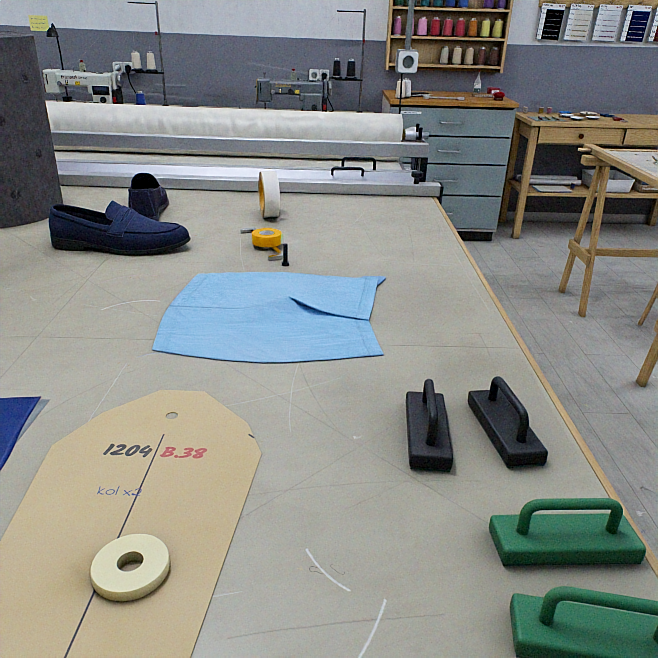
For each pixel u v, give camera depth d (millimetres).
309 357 951
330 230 1516
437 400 821
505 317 1107
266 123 2140
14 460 723
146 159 2152
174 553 606
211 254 1343
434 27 4064
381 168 2147
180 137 1865
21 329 1010
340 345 988
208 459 732
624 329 3126
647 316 3272
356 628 540
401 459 745
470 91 4320
